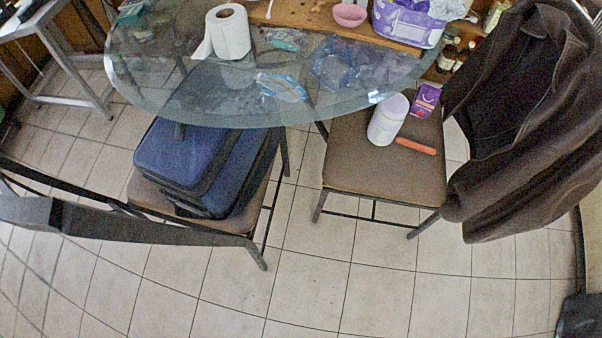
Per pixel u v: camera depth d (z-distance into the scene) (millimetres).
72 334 835
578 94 324
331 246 1112
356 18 617
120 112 1434
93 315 902
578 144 313
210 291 1010
